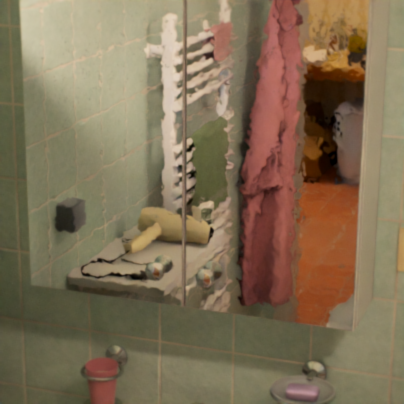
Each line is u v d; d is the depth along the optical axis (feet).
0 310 7.329
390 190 6.205
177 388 7.038
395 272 6.331
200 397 6.999
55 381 7.340
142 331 7.007
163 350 6.994
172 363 6.999
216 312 6.791
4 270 7.229
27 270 7.169
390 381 6.531
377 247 6.325
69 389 7.321
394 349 6.465
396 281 6.344
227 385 6.909
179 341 6.937
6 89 6.848
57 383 7.340
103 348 7.141
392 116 6.084
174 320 6.906
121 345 7.089
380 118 6.007
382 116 6.062
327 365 6.639
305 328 6.620
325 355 6.625
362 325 6.491
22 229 7.094
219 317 6.794
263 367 6.789
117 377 6.813
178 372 7.002
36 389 7.411
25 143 6.910
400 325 6.411
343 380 6.632
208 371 6.927
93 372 6.793
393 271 6.333
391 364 6.498
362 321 6.484
